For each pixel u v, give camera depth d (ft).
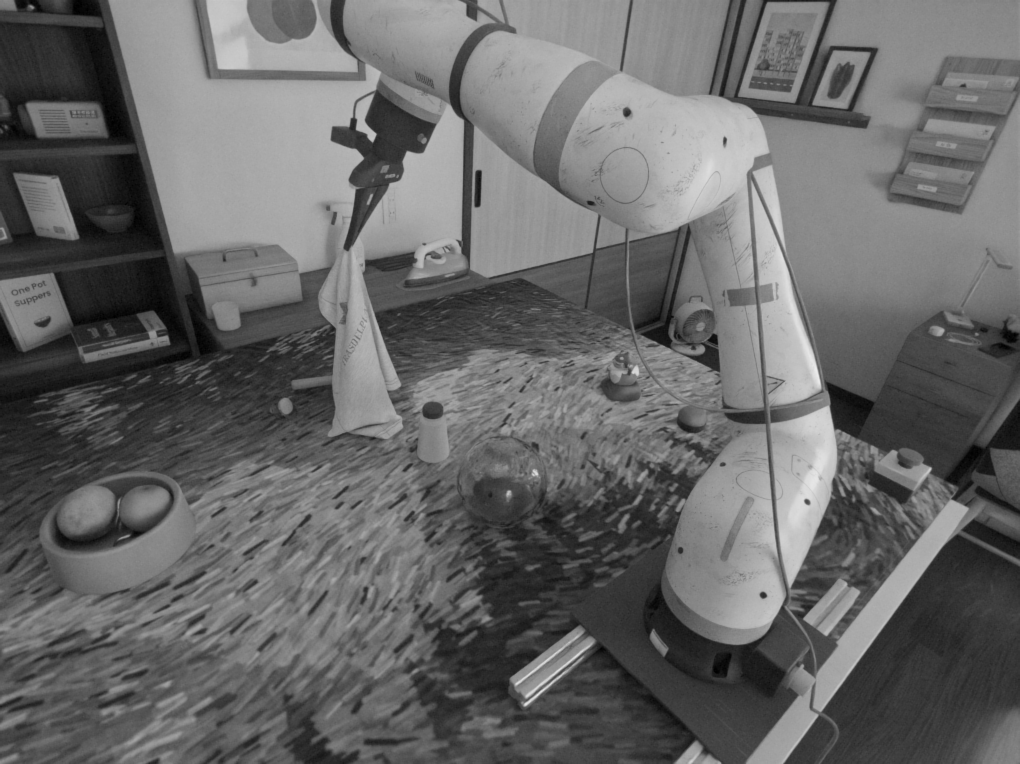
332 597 2.601
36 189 4.329
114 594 2.548
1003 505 5.547
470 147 6.953
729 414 2.455
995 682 5.380
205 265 5.158
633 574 2.665
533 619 2.563
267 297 5.391
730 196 1.969
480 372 4.437
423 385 4.223
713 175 1.690
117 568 2.505
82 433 3.510
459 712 2.190
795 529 1.912
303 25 5.202
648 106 1.643
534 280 8.854
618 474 3.471
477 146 7.093
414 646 2.416
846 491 3.458
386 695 2.230
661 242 10.841
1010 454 5.216
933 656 5.580
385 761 2.028
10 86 4.168
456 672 2.328
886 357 9.015
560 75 1.738
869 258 8.782
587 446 3.696
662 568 2.706
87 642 2.346
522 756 2.068
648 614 2.435
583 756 2.080
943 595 6.236
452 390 4.187
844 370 9.574
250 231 5.767
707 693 2.189
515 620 2.553
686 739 2.153
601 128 1.673
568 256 9.120
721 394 4.362
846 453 3.795
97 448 3.397
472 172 7.211
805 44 8.494
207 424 3.662
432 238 7.237
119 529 2.743
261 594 2.592
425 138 2.752
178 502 2.736
